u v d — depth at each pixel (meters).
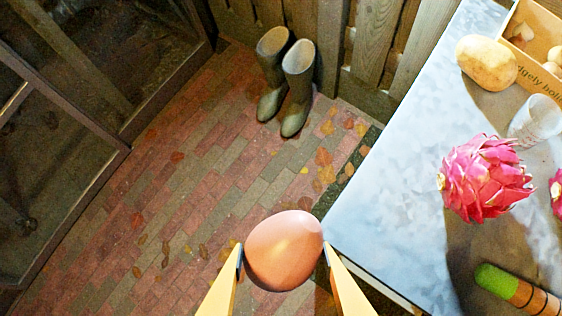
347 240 0.371
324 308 1.131
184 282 1.224
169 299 1.202
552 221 0.339
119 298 1.218
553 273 0.313
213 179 1.382
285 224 0.218
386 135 0.416
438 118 0.416
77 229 1.361
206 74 1.605
